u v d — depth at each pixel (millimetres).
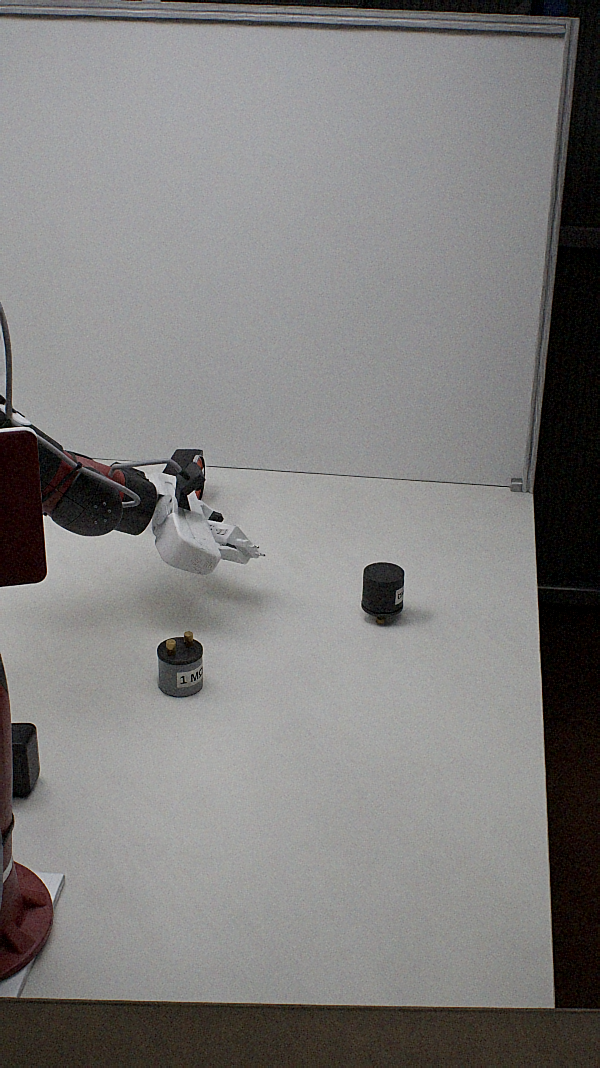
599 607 3619
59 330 2505
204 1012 259
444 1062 249
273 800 1762
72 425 2587
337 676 2004
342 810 1747
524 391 2456
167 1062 248
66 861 1656
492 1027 257
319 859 1668
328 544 2342
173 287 2444
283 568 2270
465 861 1669
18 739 1723
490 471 2532
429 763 1833
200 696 1955
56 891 1596
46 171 2376
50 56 2287
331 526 2397
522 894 1621
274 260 2401
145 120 2318
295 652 2056
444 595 2205
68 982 1490
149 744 1857
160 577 2237
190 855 1670
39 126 2342
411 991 1489
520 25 2168
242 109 2292
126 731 1881
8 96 2325
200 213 2379
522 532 2391
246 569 2265
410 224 2346
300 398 2511
